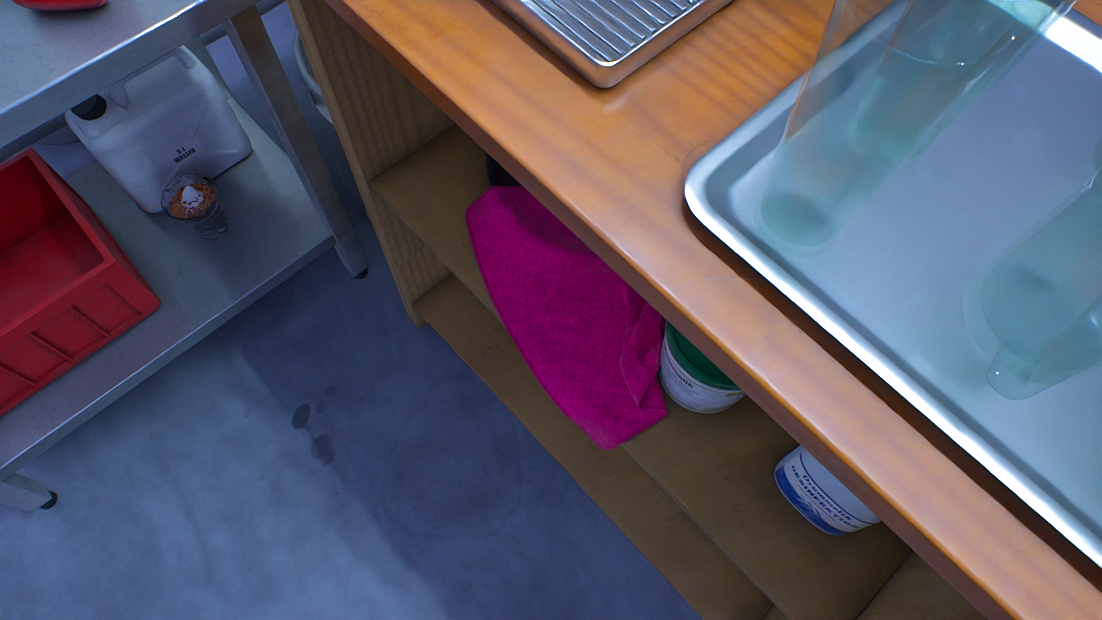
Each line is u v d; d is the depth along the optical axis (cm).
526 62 54.5
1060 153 51.7
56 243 130.9
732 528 81.8
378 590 126.6
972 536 40.2
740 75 54.3
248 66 96.0
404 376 143.7
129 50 78.1
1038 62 55.4
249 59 93.8
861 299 46.3
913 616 65.9
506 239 95.3
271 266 131.2
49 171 118.9
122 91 117.6
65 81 75.5
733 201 49.3
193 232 134.0
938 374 44.2
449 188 100.9
